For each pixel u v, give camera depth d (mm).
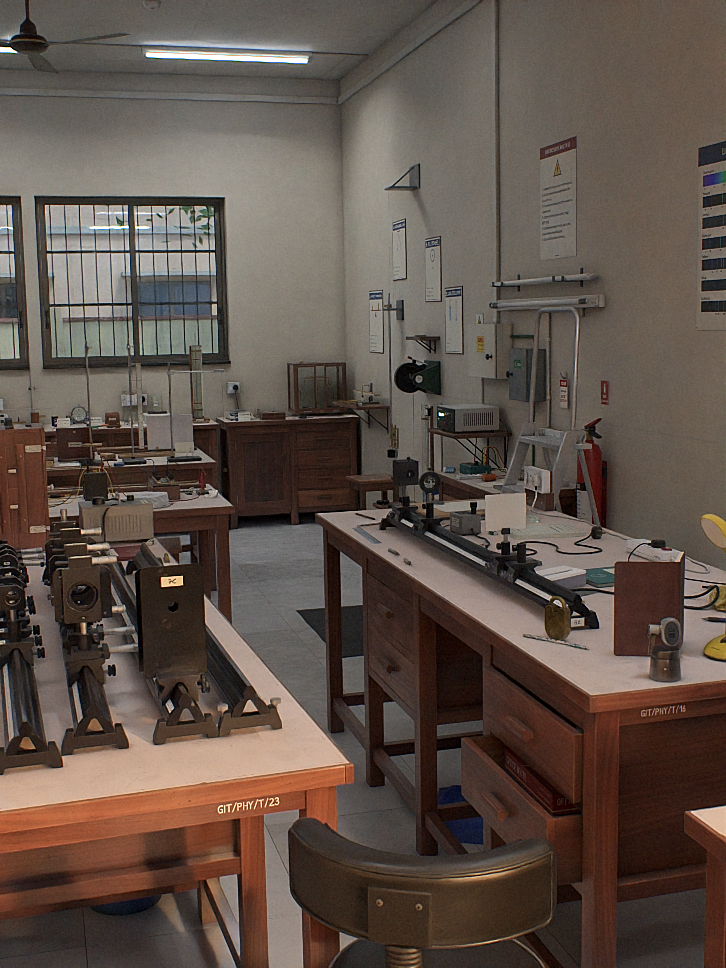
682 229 4672
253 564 7963
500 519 3212
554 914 3208
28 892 2455
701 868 2494
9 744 1966
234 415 9358
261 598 6975
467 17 6796
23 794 1886
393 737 4606
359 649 5842
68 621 2272
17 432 3822
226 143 9429
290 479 9418
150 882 2536
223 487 9677
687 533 4759
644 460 5070
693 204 4584
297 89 9528
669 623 2412
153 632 2177
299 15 7541
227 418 9535
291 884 1776
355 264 9448
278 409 9805
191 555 7933
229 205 9495
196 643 2205
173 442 7704
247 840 2589
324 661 5657
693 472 4691
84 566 2268
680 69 4619
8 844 1853
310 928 2032
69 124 9092
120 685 2452
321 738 2118
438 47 7297
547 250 5907
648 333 4979
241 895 2612
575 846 2449
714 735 2488
